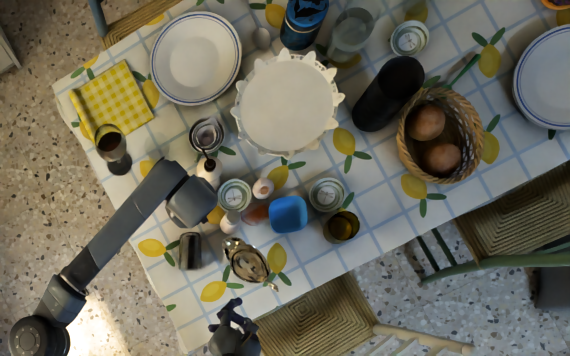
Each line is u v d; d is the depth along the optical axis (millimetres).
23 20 2258
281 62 1316
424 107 1273
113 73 1446
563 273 1813
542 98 1257
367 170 1346
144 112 1435
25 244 2302
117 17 2186
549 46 1243
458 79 1300
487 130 1294
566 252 1286
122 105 1447
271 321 1699
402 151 1277
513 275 1967
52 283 1001
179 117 1425
